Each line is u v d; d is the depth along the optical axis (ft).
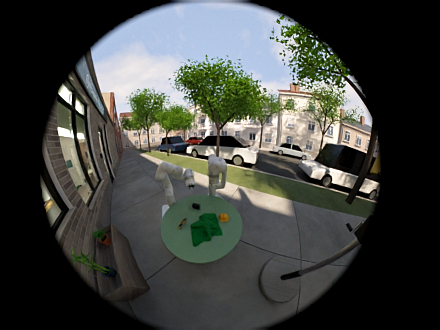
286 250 1.830
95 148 3.185
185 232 1.429
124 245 1.580
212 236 1.371
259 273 1.381
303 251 1.406
